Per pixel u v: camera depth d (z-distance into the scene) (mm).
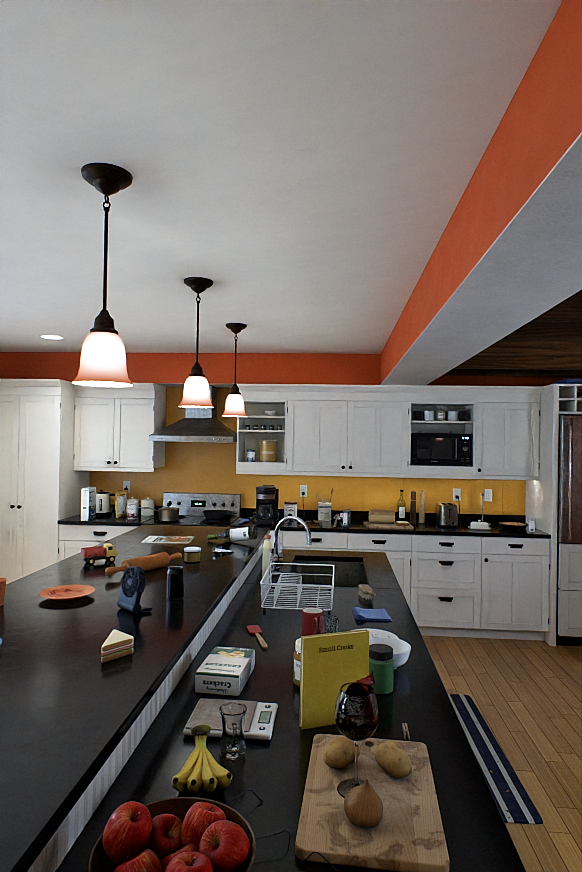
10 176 1714
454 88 1252
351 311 3423
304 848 996
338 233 2139
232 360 5149
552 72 1040
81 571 2554
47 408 5009
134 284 2900
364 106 1325
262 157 1573
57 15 1055
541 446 4877
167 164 1622
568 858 2248
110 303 3321
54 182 1749
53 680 1410
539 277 1698
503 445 4953
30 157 1595
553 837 2367
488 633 4775
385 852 989
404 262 2472
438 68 1186
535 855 2261
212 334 4254
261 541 3437
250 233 2155
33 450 5015
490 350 3676
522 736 3180
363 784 1071
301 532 4810
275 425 5447
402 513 5173
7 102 1333
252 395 5121
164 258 2472
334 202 1862
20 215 2016
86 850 1009
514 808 2542
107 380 1607
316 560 3620
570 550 4547
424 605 4734
